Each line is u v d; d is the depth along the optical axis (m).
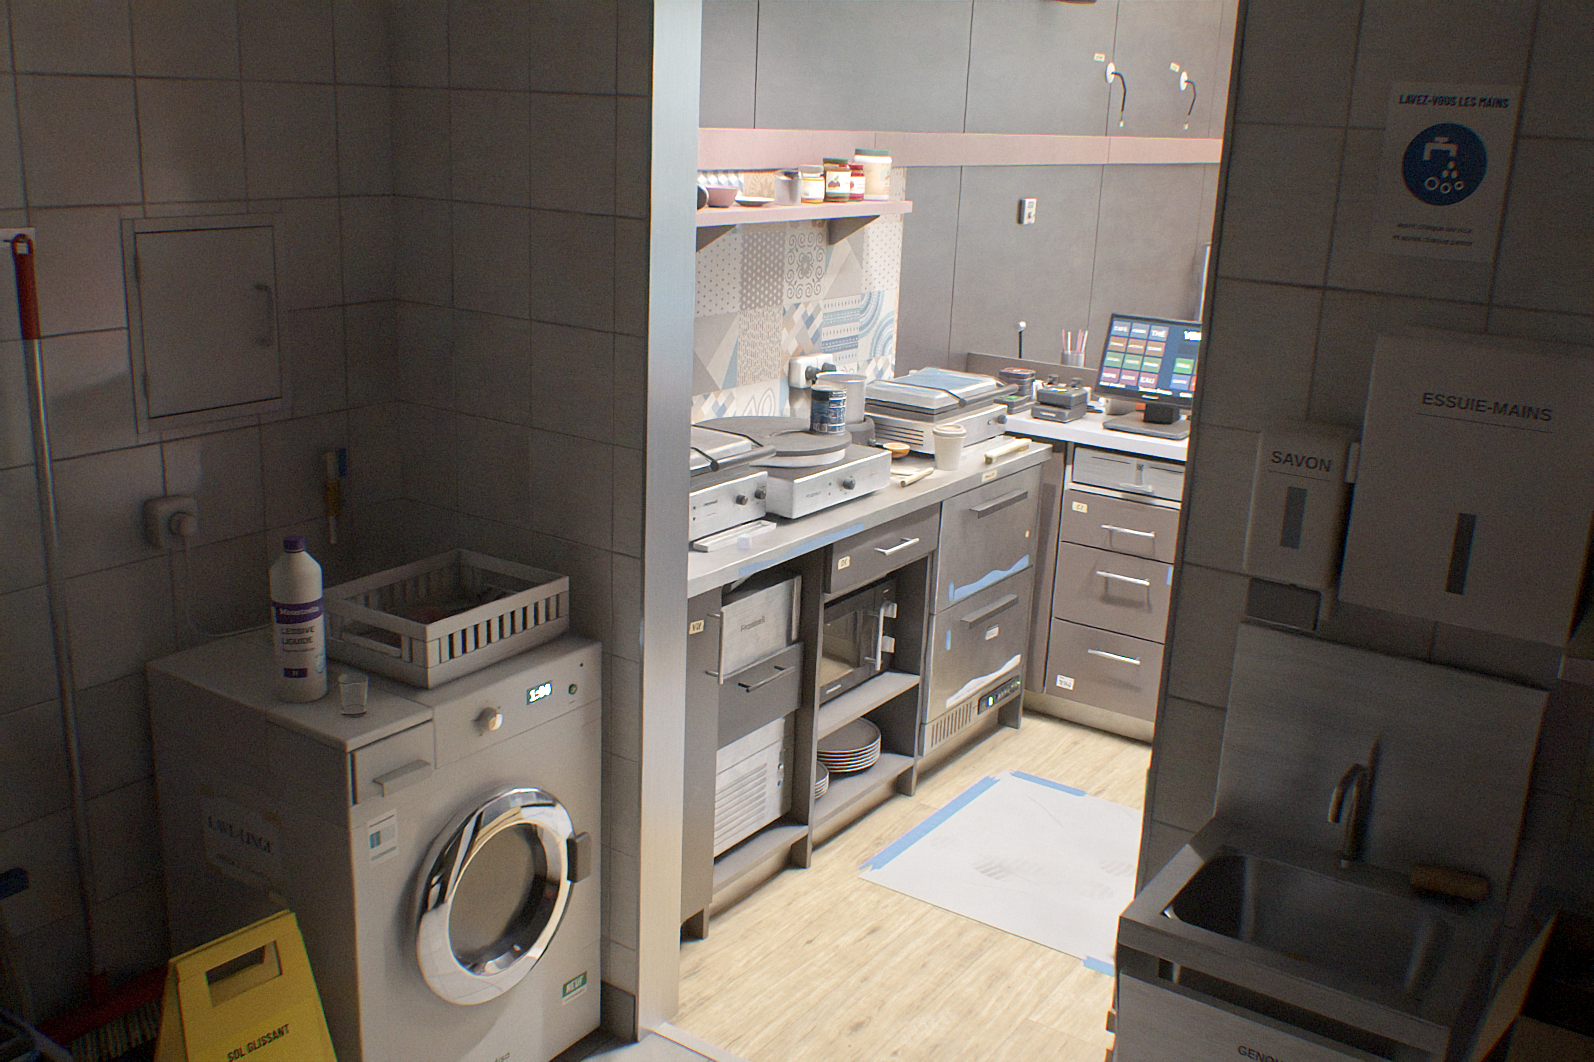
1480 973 1.833
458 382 2.900
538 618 2.713
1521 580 1.755
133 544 2.574
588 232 2.634
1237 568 2.090
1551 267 1.787
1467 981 1.761
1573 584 1.724
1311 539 1.912
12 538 2.390
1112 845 3.896
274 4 2.597
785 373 4.124
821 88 4.021
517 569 2.818
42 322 2.363
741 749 3.448
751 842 3.584
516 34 2.633
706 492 3.207
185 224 2.535
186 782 2.590
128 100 2.410
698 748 3.175
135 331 2.497
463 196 2.788
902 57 4.328
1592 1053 1.372
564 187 2.643
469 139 2.749
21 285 2.262
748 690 3.316
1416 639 1.971
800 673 3.566
